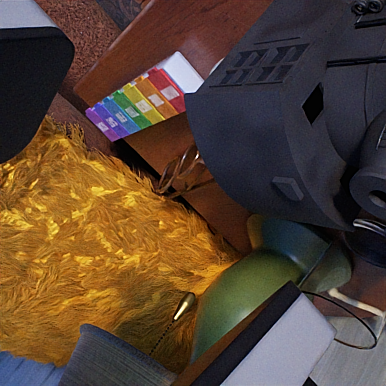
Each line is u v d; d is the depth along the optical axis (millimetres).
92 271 721
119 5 775
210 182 548
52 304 754
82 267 712
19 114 67
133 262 741
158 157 630
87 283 727
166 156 615
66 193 711
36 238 689
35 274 721
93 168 719
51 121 689
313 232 531
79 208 715
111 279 736
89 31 746
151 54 478
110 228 726
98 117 580
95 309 746
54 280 725
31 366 1692
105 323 754
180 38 436
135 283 740
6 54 57
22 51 58
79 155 722
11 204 666
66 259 702
